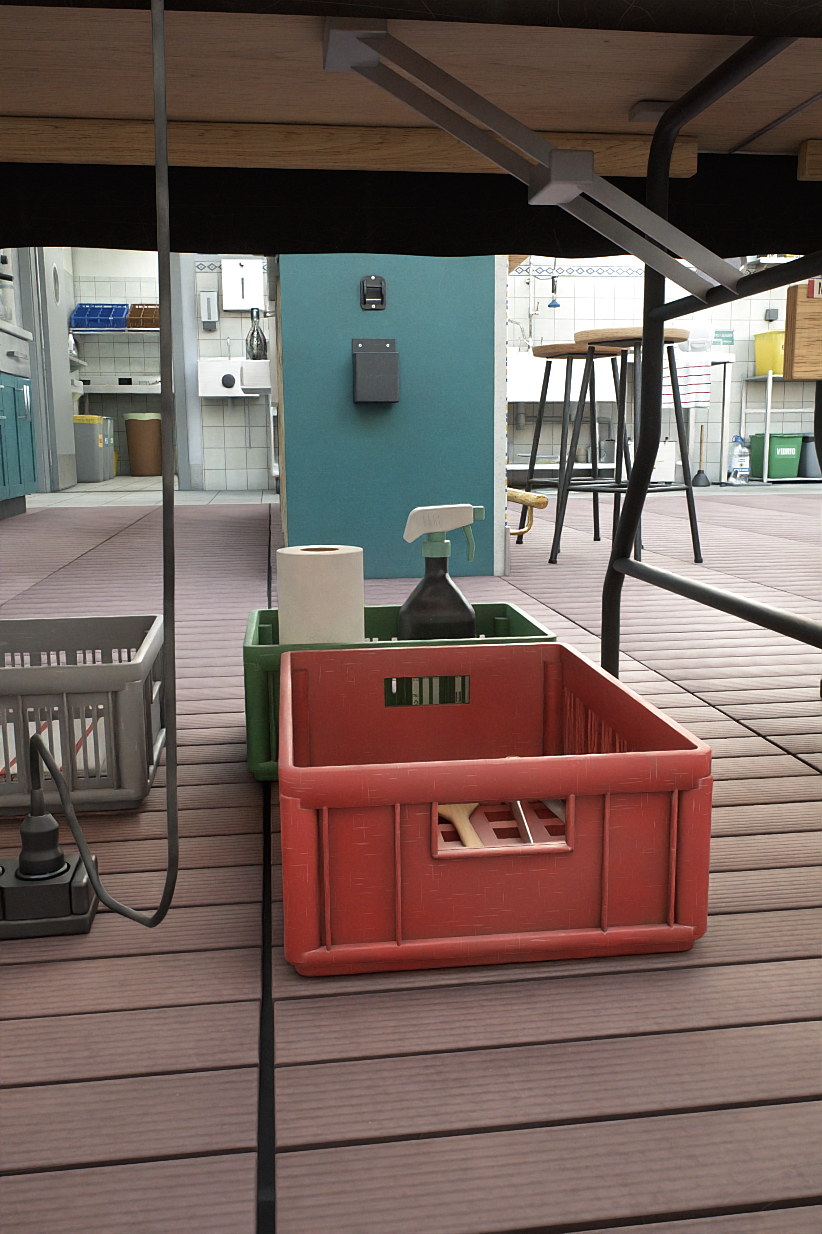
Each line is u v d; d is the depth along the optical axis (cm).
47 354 739.8
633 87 111.0
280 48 98.9
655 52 100.9
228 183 129.4
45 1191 51.7
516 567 295.2
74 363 948.9
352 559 114.2
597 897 73.2
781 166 137.9
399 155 124.7
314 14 57.2
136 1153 54.4
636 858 73.0
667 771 71.5
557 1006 68.1
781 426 799.0
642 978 71.5
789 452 761.5
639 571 126.0
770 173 137.8
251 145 122.3
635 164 128.5
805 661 170.2
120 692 102.0
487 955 72.9
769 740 127.1
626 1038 64.4
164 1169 53.1
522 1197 51.1
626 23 61.2
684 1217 50.4
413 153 124.8
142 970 73.1
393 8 57.8
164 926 79.7
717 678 159.1
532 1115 57.2
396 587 258.2
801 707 141.5
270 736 112.0
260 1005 69.7
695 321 716.5
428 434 269.3
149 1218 49.8
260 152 122.6
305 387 263.2
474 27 94.3
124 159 120.8
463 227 134.0
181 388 735.4
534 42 98.1
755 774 113.8
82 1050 63.6
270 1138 59.7
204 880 87.9
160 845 95.6
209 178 129.0
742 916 80.5
